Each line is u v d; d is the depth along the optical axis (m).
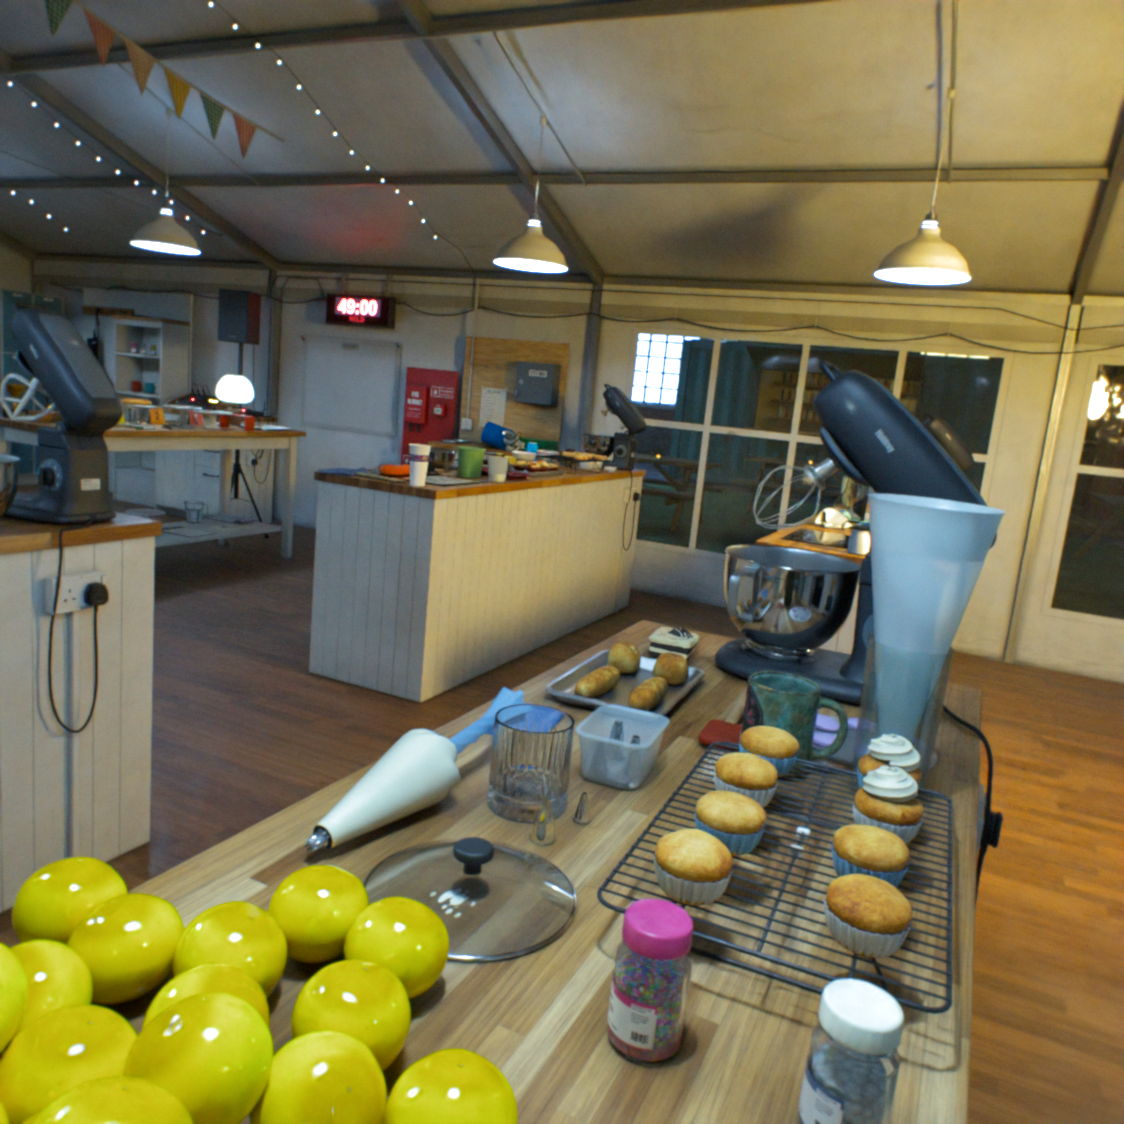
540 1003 0.645
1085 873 2.882
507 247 4.552
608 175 5.025
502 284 6.643
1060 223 4.550
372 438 7.391
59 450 2.168
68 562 2.153
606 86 4.326
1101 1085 1.931
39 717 2.150
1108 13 3.277
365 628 3.891
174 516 7.678
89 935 0.583
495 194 5.602
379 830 0.868
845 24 3.611
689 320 6.078
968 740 1.289
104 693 2.305
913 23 3.528
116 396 2.198
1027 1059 1.989
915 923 0.798
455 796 0.955
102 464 2.242
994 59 3.604
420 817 0.902
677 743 1.167
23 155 6.649
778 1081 0.592
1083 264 4.816
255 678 3.916
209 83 5.118
